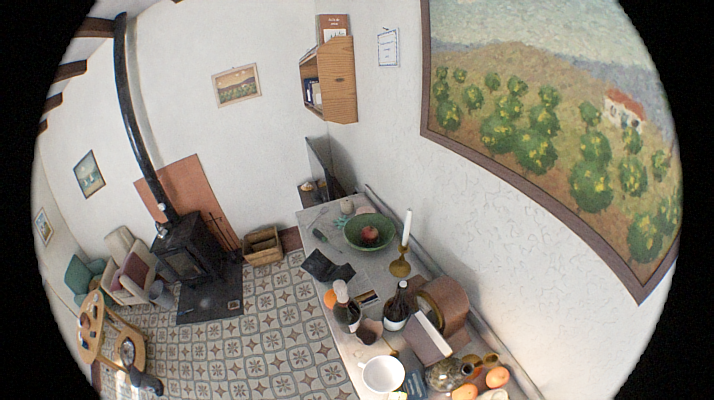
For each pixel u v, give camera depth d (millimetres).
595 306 142
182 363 844
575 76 138
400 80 621
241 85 1273
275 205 2015
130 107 706
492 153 384
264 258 1816
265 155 1696
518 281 370
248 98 1349
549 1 93
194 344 1049
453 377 313
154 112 987
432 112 530
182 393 589
